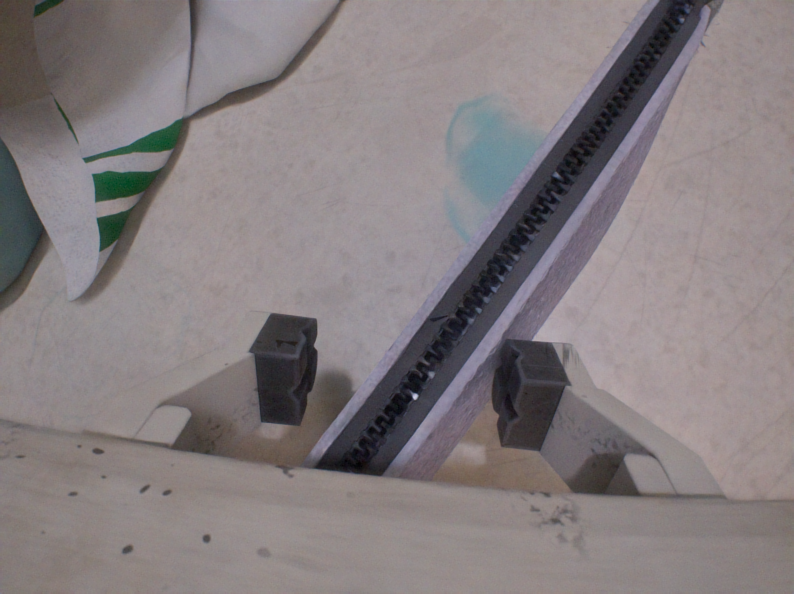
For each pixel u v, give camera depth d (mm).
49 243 213
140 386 66
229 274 191
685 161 169
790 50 171
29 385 197
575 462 77
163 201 206
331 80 205
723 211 162
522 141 183
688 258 161
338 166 194
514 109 186
